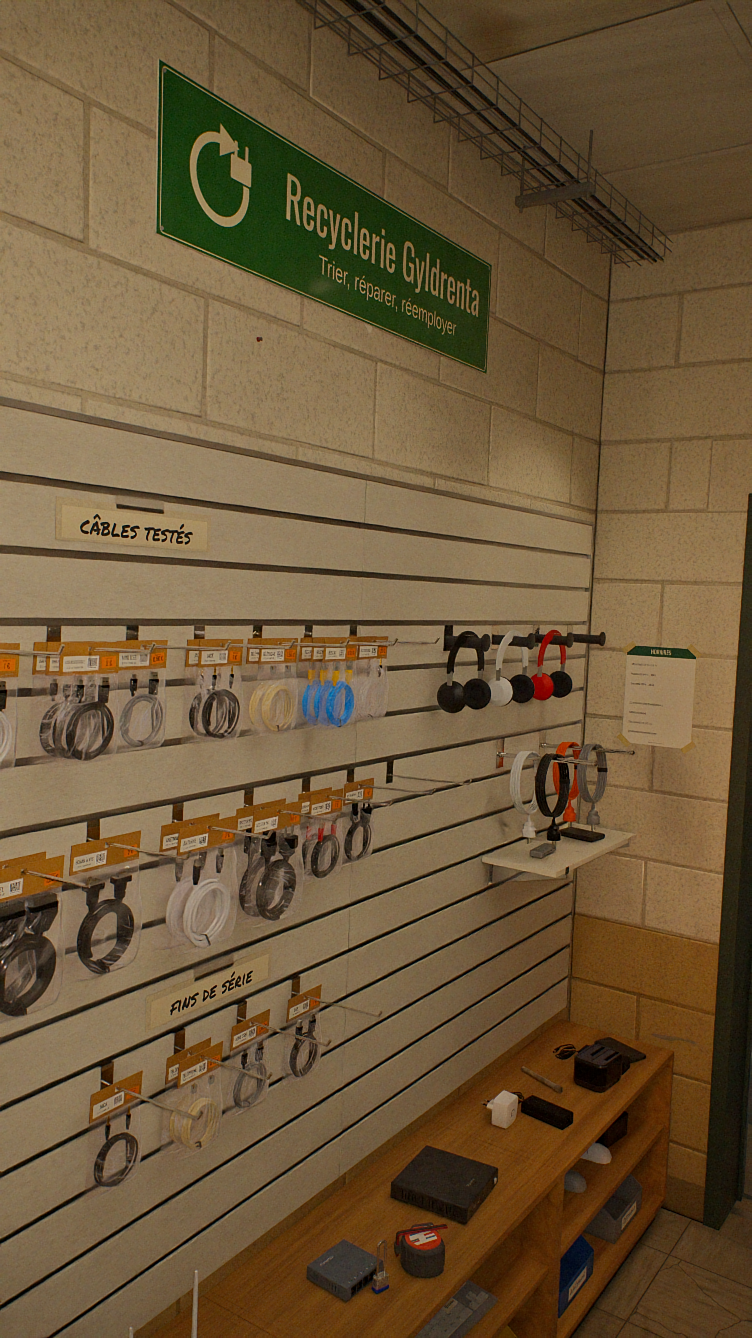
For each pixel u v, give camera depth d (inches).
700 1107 121.47
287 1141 81.70
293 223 75.02
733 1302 108.52
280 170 73.45
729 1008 118.79
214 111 67.74
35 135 57.03
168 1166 70.67
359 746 85.88
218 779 71.84
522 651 104.99
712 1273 112.98
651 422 121.41
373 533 85.25
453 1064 103.87
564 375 115.34
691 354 118.54
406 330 88.16
